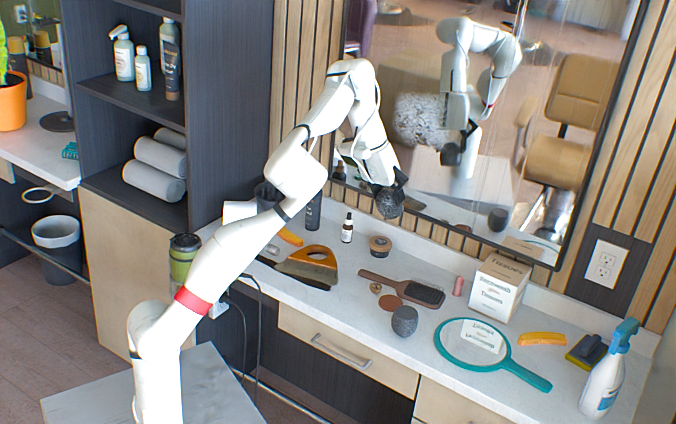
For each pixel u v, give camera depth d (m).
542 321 1.727
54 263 2.689
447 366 1.549
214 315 2.138
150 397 1.339
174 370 1.336
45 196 2.987
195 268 1.244
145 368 1.318
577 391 1.520
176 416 1.404
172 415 1.390
